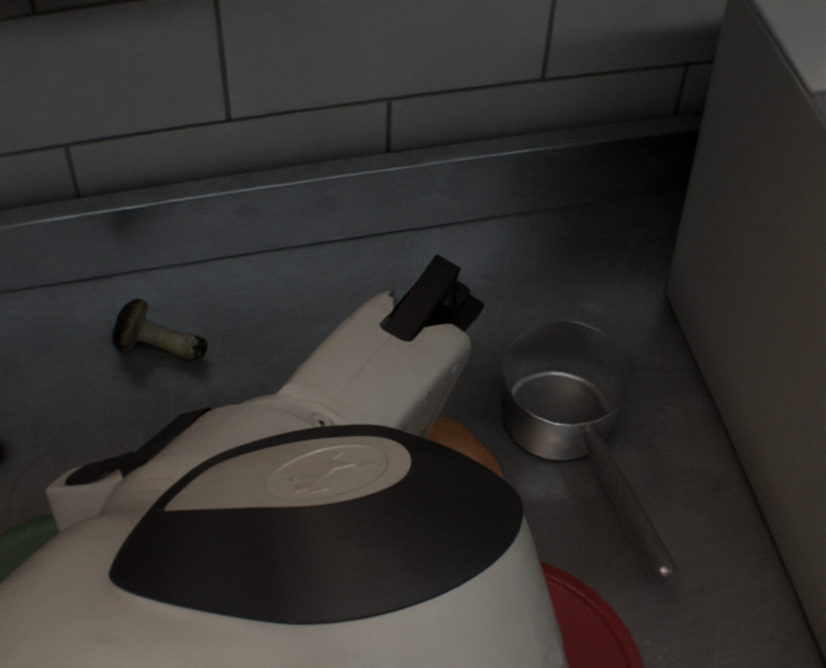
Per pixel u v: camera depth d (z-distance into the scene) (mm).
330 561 296
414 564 296
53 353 768
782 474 670
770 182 618
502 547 308
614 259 828
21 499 705
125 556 329
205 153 769
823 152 556
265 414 440
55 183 759
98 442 730
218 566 308
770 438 678
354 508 303
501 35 746
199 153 768
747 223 656
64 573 343
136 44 690
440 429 667
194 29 692
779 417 661
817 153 562
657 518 711
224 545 309
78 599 330
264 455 352
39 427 735
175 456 412
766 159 617
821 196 566
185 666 301
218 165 780
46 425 736
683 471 730
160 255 802
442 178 805
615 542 701
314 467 334
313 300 799
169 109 734
